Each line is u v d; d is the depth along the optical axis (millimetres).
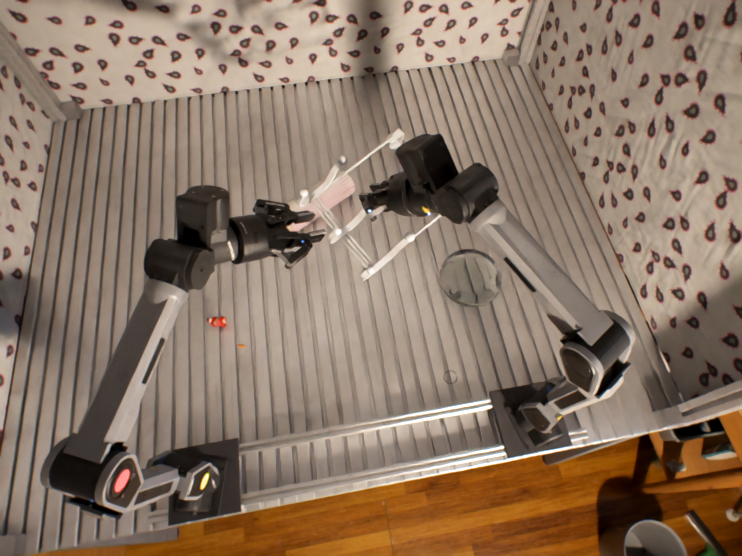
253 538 1707
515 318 1154
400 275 1204
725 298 907
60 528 954
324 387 1077
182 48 1333
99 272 1201
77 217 1275
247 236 755
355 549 1694
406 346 1121
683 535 1721
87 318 1146
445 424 1043
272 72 1453
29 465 1000
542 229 1268
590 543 1707
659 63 981
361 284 1192
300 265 1214
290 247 848
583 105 1280
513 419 1018
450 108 1459
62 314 1150
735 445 1251
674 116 963
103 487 559
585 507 1759
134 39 1286
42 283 1198
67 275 1197
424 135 728
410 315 1156
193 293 1178
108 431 580
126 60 1335
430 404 1061
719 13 822
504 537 1714
